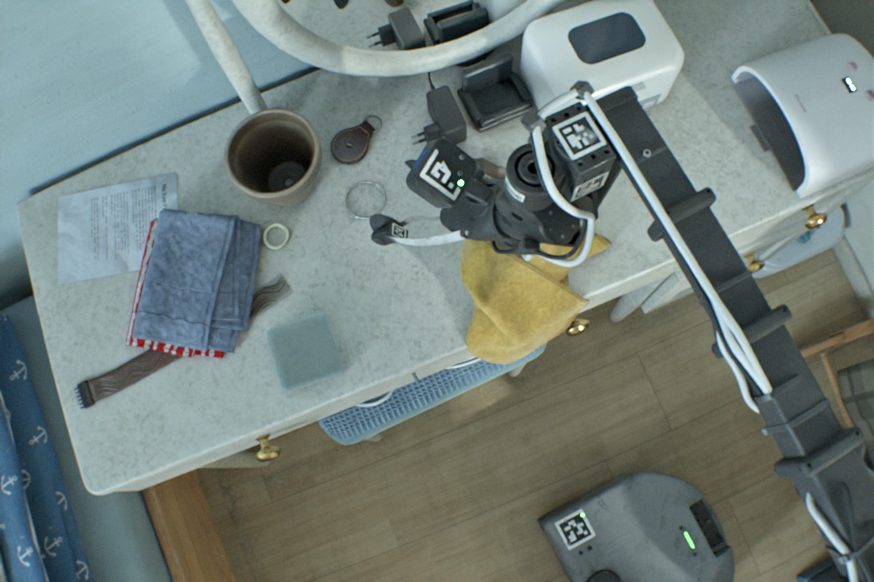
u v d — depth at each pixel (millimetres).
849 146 838
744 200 895
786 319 498
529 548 1524
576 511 1386
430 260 889
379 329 871
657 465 1555
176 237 871
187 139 941
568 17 844
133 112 895
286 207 912
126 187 927
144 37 775
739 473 1543
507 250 679
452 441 1583
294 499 1564
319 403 853
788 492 1528
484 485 1559
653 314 1634
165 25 773
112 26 735
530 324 857
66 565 972
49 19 681
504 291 820
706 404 1582
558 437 1578
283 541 1543
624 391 1596
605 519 1380
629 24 838
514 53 953
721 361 1603
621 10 844
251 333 875
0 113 774
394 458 1579
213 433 848
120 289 895
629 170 525
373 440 1486
